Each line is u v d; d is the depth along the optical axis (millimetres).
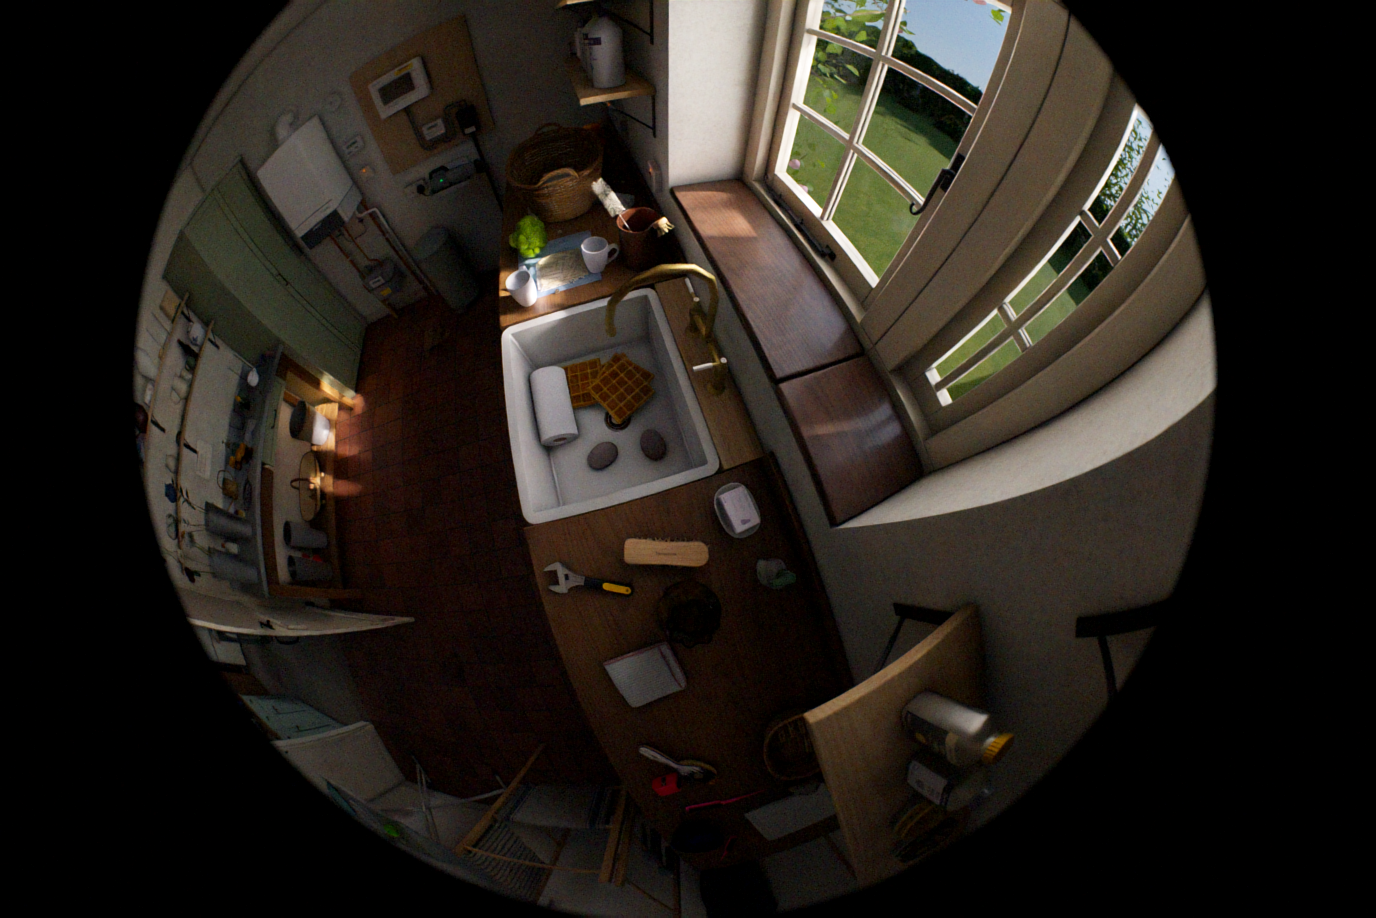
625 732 486
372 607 1188
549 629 1306
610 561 688
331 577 1092
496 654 1206
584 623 619
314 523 1231
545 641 1274
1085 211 140
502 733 955
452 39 758
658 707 525
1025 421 309
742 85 659
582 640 599
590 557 690
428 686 1019
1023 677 97
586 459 1046
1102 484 81
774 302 727
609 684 551
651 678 550
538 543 698
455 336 2041
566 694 1140
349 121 797
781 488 706
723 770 424
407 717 843
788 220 831
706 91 662
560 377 1049
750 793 372
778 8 409
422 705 933
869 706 170
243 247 592
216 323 533
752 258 787
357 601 1179
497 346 2002
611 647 595
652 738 480
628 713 514
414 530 1465
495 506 1573
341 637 1002
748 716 508
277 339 1016
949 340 481
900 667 188
